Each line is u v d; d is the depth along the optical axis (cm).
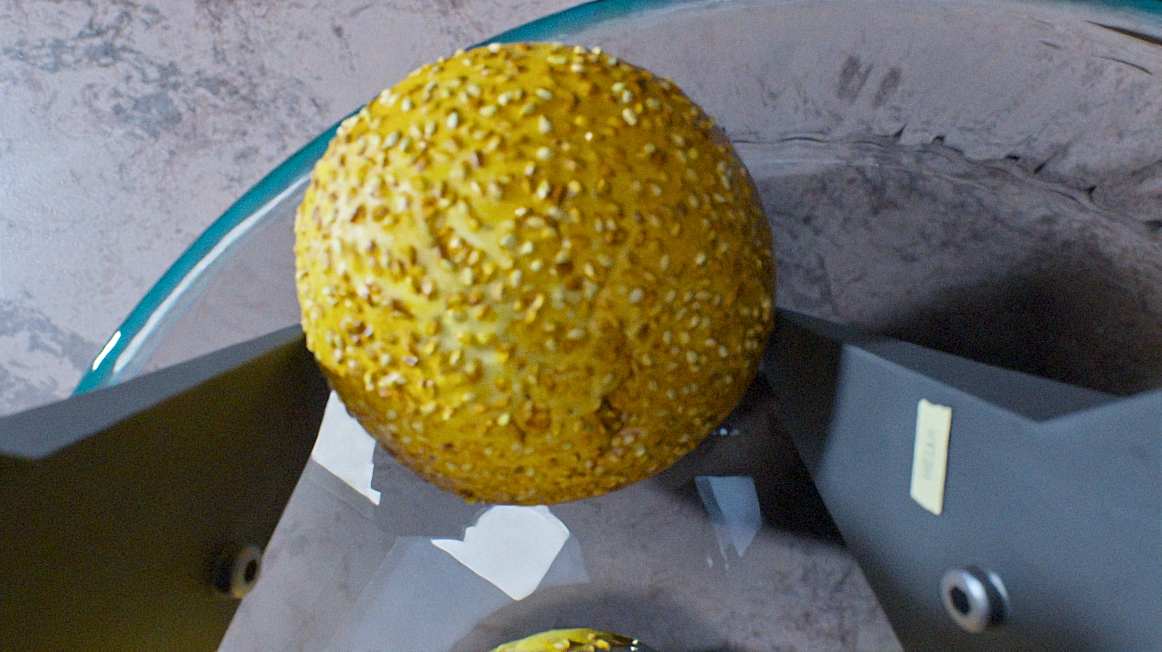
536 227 7.6
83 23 14.6
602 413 8.9
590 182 7.7
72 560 5.8
